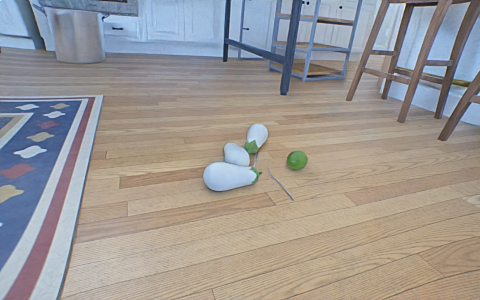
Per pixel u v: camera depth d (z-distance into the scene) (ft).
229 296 1.491
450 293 1.648
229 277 1.600
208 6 8.938
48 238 1.717
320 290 1.572
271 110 4.630
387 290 1.607
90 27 6.553
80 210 2.001
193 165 2.727
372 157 3.265
